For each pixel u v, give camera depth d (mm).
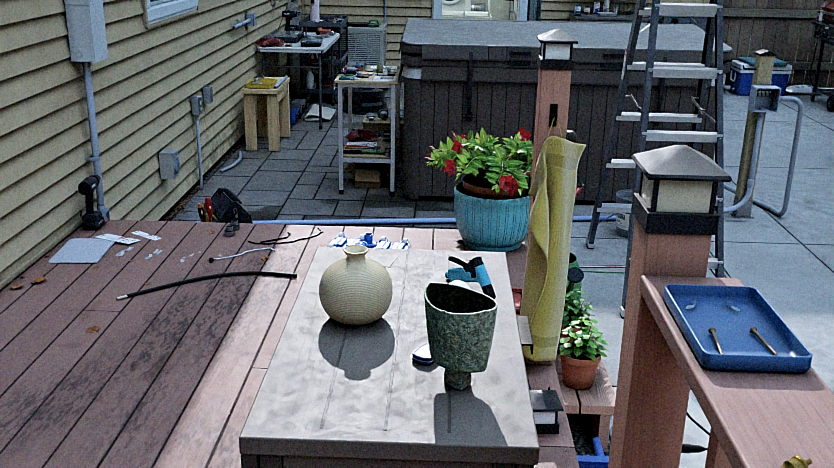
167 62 5416
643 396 1288
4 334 3045
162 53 5299
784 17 10196
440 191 5973
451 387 1635
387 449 1461
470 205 3817
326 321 1897
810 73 9749
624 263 4944
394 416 1534
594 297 4478
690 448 1359
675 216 1188
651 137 4191
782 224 5659
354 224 5487
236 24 6999
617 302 4423
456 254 2300
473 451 1456
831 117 9004
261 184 6310
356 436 1472
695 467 3073
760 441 826
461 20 6531
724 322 1070
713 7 4135
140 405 2615
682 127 5765
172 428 2502
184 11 5680
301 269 3669
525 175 3655
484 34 5981
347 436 1471
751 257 5073
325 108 8855
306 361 1721
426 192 5979
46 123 3783
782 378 944
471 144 3706
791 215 5844
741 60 10174
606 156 4840
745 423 856
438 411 1553
